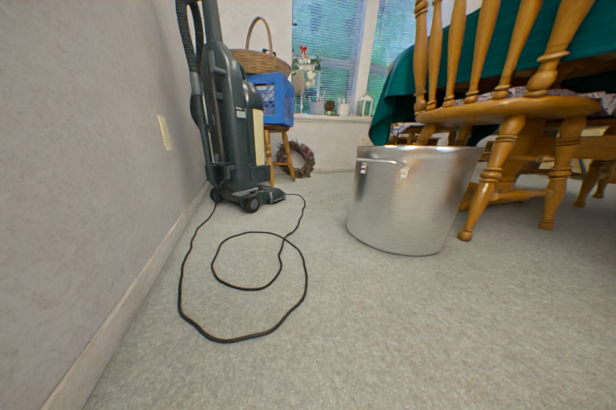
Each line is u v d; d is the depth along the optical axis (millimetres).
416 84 770
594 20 412
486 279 455
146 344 307
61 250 236
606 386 255
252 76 1114
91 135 308
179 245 605
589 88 961
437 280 452
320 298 399
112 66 386
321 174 1999
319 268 494
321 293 411
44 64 240
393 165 477
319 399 241
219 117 741
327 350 298
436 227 501
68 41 282
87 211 283
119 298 332
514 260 530
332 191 1291
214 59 631
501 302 389
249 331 328
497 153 575
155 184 528
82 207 275
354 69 2056
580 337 319
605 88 920
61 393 208
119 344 307
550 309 373
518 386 254
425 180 453
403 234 520
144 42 558
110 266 319
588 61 748
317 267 498
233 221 792
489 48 579
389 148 471
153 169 526
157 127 587
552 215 697
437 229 505
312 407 234
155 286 431
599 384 257
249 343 309
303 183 1548
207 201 1064
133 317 349
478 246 602
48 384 205
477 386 254
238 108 746
